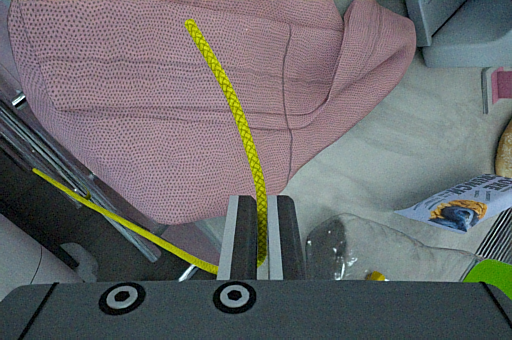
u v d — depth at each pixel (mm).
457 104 429
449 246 470
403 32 315
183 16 224
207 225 274
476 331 78
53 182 349
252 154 137
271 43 261
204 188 238
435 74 398
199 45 138
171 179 230
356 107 318
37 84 213
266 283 88
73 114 217
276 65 268
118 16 208
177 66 231
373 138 360
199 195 236
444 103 415
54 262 421
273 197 148
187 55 231
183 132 236
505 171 489
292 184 312
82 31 202
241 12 257
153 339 76
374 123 358
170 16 221
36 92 217
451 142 436
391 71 332
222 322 79
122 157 225
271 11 266
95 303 84
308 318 80
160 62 226
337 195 345
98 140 222
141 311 82
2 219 394
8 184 901
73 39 201
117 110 221
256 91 254
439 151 426
